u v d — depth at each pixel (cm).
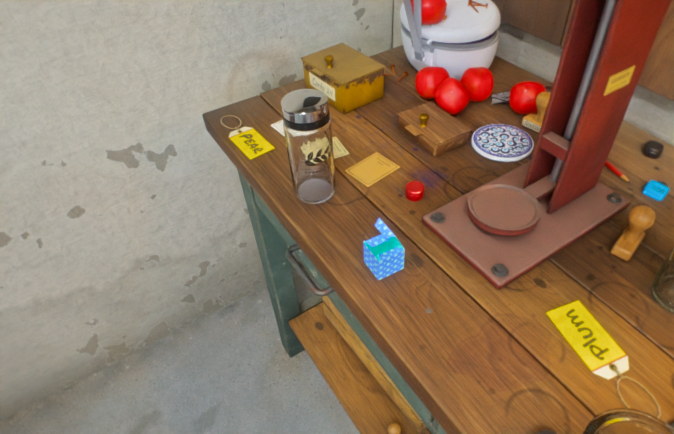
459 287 58.8
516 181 70.7
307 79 93.2
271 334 152.9
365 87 87.4
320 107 59.9
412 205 69.5
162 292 141.7
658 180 71.5
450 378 50.1
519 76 95.5
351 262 62.1
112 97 101.2
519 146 77.3
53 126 97.7
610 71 51.6
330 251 63.6
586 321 54.3
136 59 99.4
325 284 78.8
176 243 133.9
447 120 80.0
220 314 159.3
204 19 102.4
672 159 75.0
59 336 129.5
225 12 104.1
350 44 127.4
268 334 153.0
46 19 86.0
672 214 66.2
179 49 103.2
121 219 119.8
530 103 81.5
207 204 131.9
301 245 68.2
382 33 131.2
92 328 134.5
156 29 98.1
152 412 135.9
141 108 106.1
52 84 92.9
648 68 73.7
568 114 61.4
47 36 87.6
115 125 105.1
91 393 140.5
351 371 121.2
